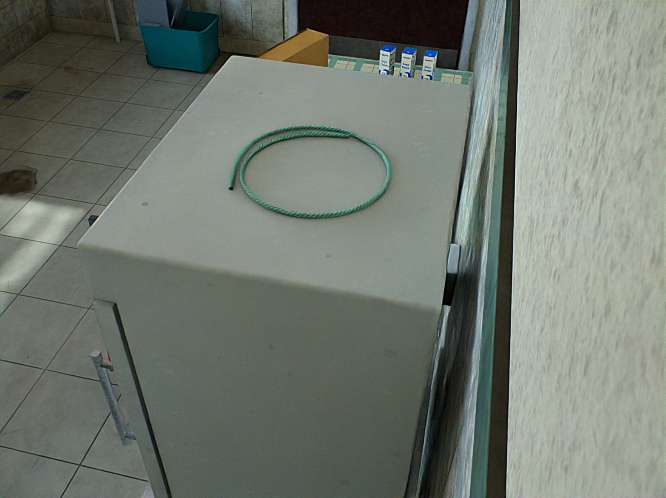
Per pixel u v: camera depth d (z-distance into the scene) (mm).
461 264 1068
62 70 3918
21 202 2924
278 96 879
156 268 634
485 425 365
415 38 3845
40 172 3105
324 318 625
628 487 157
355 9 3814
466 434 499
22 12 4028
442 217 686
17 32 4015
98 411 2100
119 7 4142
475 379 502
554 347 269
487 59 1508
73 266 2615
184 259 626
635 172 196
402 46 3892
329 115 844
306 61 1793
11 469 1939
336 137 803
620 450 167
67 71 3909
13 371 2212
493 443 346
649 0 213
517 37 755
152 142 3333
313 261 629
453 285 1164
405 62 2238
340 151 779
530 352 323
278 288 613
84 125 3442
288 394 721
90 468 1948
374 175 742
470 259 833
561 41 401
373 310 603
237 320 657
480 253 675
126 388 791
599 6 298
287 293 614
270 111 848
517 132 581
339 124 827
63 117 3499
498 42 1098
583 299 233
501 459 339
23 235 2752
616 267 199
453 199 712
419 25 3789
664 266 158
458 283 1059
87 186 3029
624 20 244
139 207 686
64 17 4290
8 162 3162
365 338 631
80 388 2166
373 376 666
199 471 888
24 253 2666
